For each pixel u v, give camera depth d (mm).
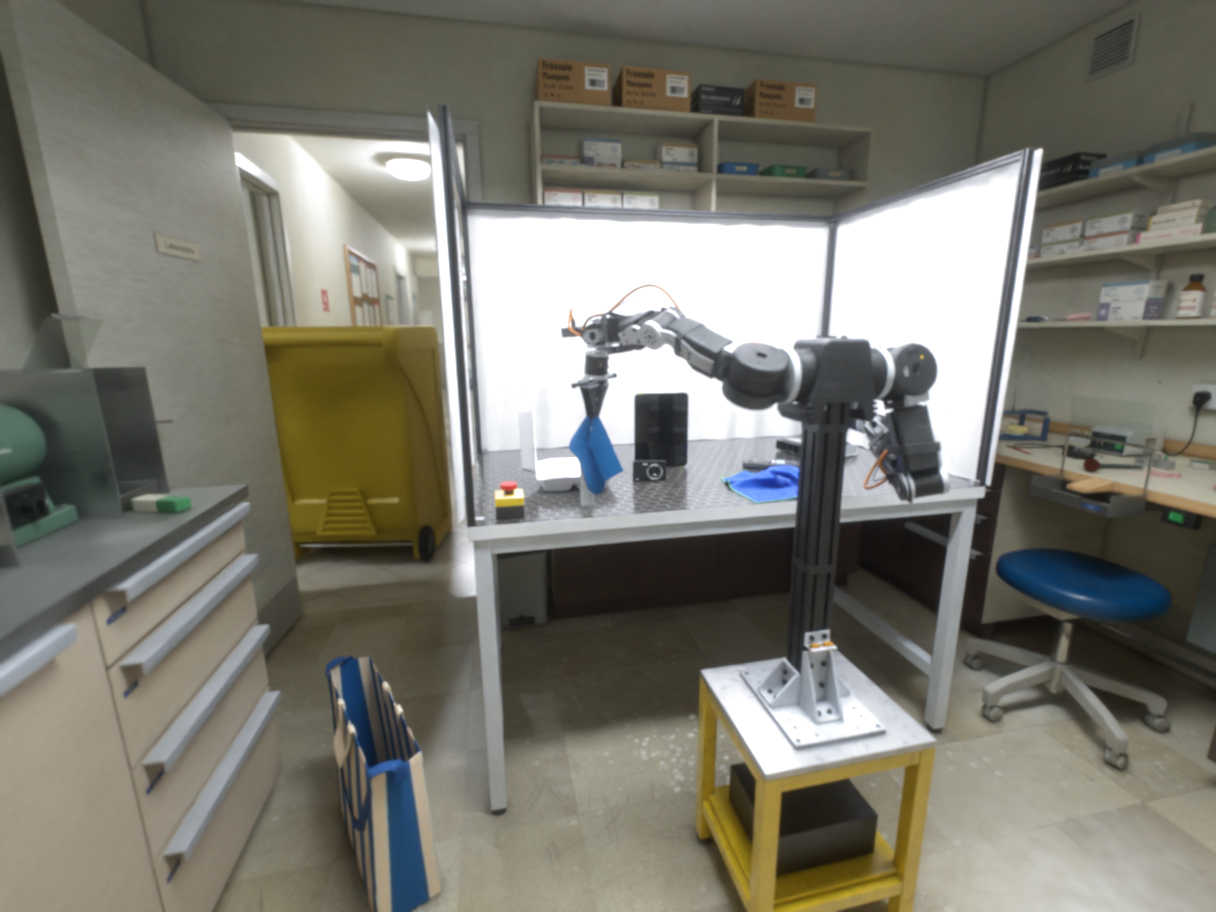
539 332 2008
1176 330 1968
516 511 1297
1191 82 1889
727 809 1275
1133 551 2114
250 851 1342
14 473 956
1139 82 2037
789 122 2268
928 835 1368
